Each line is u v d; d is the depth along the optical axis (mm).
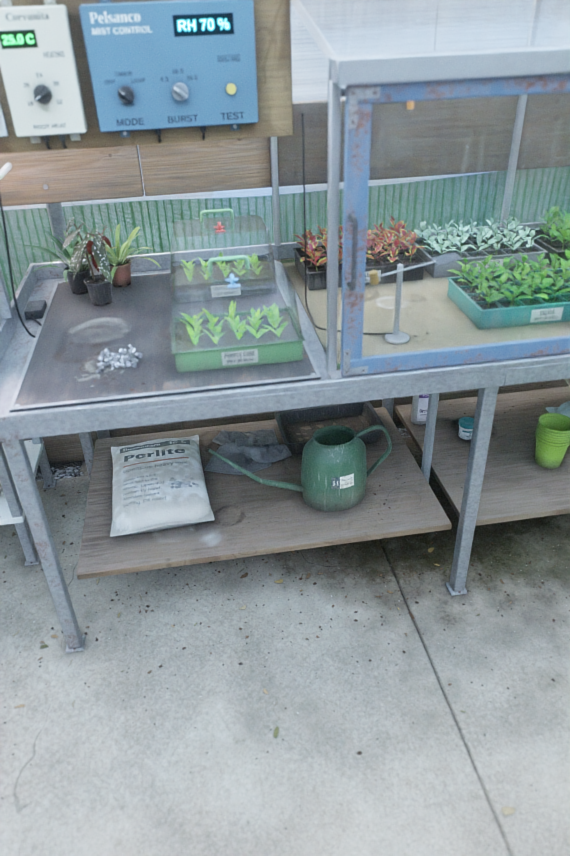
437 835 1415
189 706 1696
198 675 1774
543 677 1733
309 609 1954
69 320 1815
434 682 1731
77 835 1440
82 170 1975
